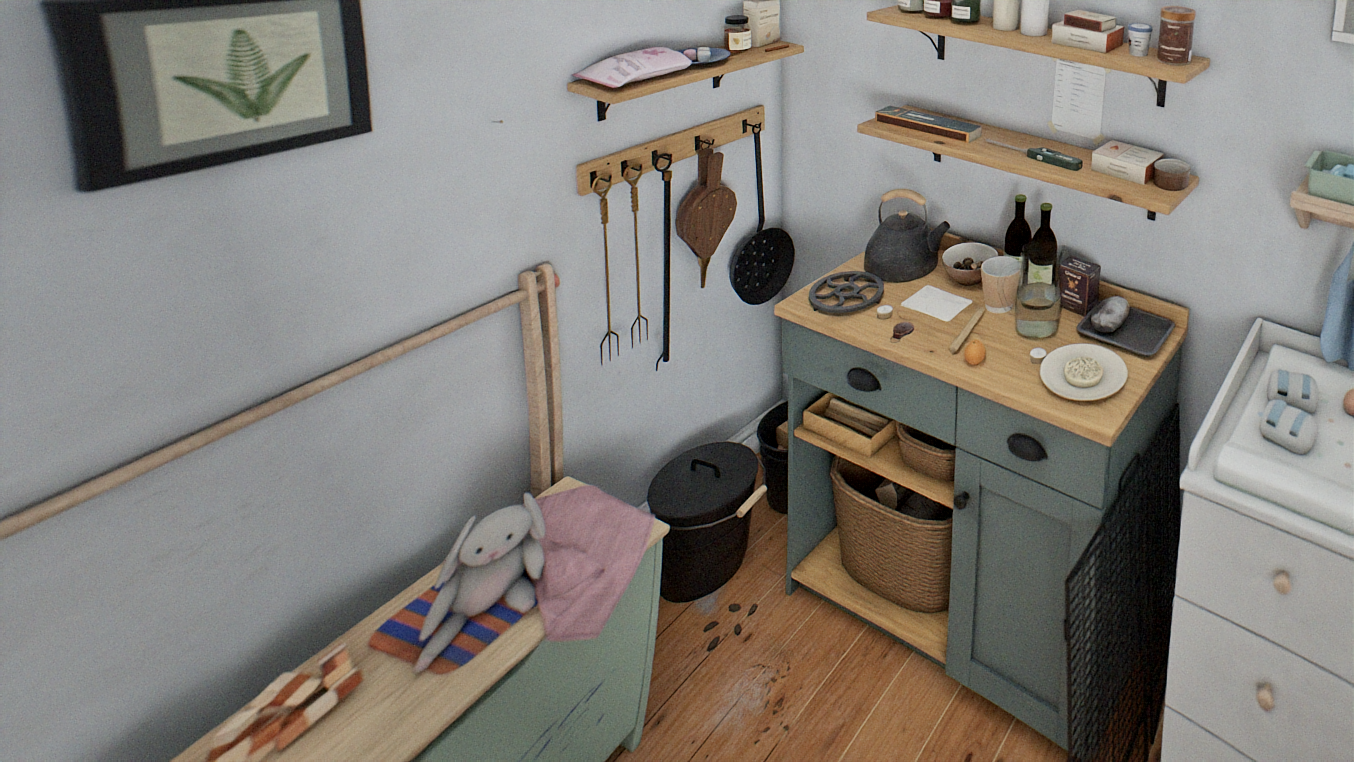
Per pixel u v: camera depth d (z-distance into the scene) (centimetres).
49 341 157.6
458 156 188.6
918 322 212.3
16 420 158.8
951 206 247.7
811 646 222.7
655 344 241.4
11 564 164.4
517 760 183.4
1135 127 218.3
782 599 234.0
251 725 171.4
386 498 194.0
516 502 215.9
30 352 157.0
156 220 159.5
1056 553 192.2
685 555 228.6
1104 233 227.3
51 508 161.5
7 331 155.2
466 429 202.1
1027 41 209.6
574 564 187.9
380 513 194.1
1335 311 194.4
